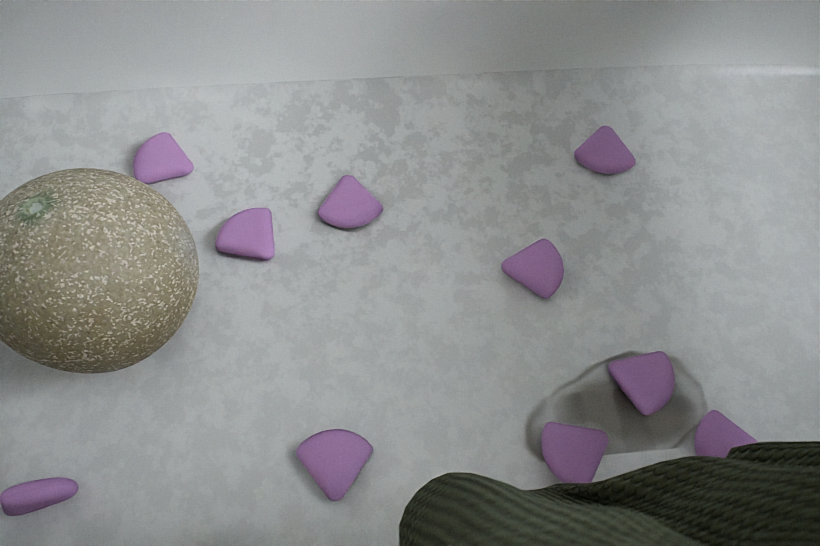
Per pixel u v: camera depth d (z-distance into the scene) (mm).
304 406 565
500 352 593
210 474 539
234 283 608
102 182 489
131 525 519
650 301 619
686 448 564
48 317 458
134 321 481
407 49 675
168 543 515
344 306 604
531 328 604
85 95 665
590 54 699
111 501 527
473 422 566
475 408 571
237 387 569
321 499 534
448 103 692
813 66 721
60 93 662
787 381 593
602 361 592
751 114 708
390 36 665
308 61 673
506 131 687
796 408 583
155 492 531
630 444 564
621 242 643
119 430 550
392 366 583
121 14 620
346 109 684
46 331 463
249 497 532
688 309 618
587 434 549
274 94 681
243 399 565
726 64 716
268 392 569
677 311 616
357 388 574
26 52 636
